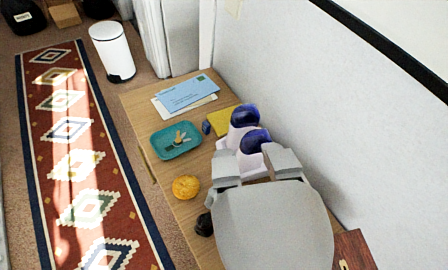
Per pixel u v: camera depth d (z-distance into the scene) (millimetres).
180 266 1138
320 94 453
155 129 644
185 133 635
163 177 566
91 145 1455
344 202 525
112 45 1522
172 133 638
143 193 1327
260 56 574
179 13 1446
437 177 314
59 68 1820
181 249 1183
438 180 314
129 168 1399
